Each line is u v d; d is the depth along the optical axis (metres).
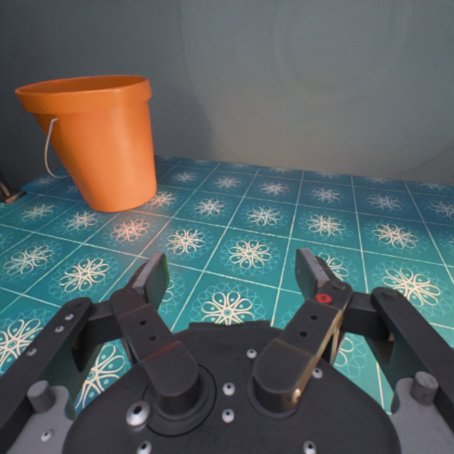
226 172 0.804
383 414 0.063
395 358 0.088
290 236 0.539
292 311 0.392
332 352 0.093
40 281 0.457
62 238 0.556
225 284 0.439
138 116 0.539
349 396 0.066
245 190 0.706
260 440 0.058
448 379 0.068
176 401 0.061
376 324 0.103
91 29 0.862
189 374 0.065
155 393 0.063
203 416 0.063
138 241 0.540
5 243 0.547
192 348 0.084
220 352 0.081
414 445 0.061
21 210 0.655
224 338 0.087
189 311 0.397
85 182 0.572
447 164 0.757
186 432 0.060
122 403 0.068
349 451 0.055
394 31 0.628
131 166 0.576
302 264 0.138
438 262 0.467
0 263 0.497
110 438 0.060
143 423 0.062
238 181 0.752
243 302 0.408
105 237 0.554
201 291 0.428
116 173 0.564
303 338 0.077
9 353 0.351
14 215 0.637
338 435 0.058
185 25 0.765
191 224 0.584
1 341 0.366
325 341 0.079
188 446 0.058
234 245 0.521
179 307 0.404
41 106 0.450
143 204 0.661
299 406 0.064
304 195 0.675
